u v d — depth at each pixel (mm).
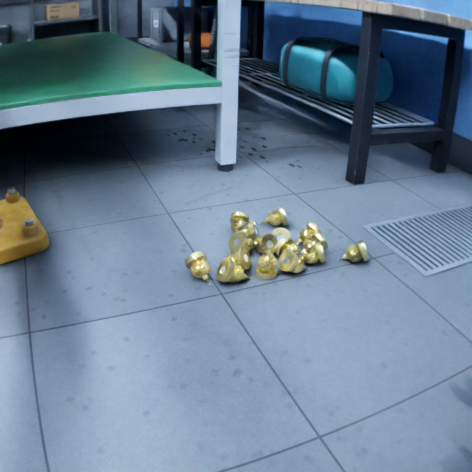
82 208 990
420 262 819
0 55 1834
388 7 861
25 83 1115
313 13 1836
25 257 810
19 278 751
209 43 2356
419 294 737
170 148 1343
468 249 863
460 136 1263
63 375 565
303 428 506
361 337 646
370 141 1094
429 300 722
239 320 679
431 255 845
